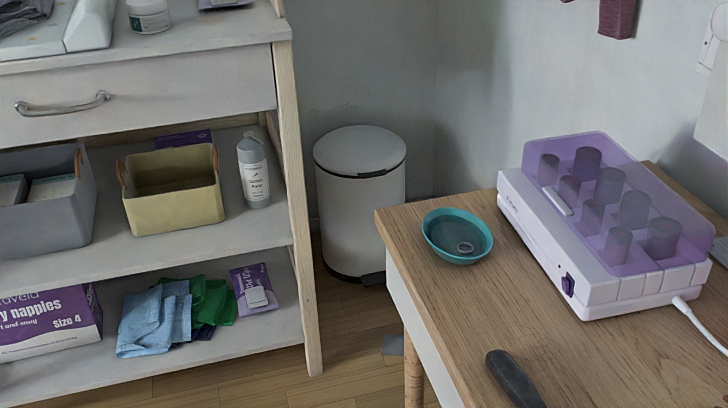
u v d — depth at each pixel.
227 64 1.148
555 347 0.700
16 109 1.089
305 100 1.882
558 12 1.239
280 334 1.569
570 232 0.766
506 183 0.865
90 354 1.533
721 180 0.907
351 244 1.844
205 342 1.554
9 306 1.433
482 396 0.650
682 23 0.927
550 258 0.770
